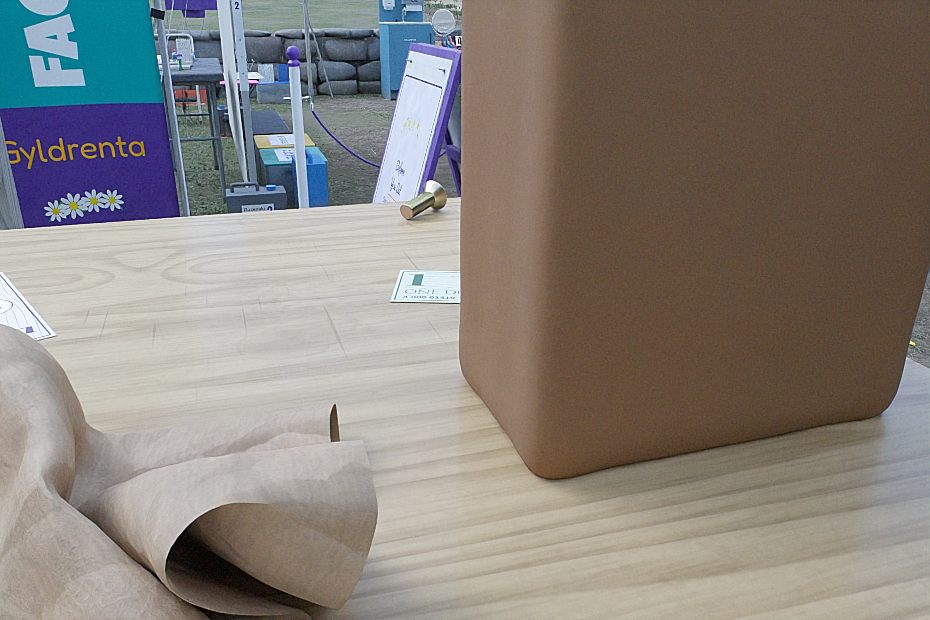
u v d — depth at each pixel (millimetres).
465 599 266
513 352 340
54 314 503
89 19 2066
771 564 284
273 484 209
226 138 6421
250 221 719
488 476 336
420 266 601
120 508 239
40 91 2086
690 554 289
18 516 227
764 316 333
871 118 312
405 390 409
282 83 8595
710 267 313
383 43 8992
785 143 301
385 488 327
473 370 395
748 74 284
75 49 2083
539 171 285
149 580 217
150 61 2151
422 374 427
